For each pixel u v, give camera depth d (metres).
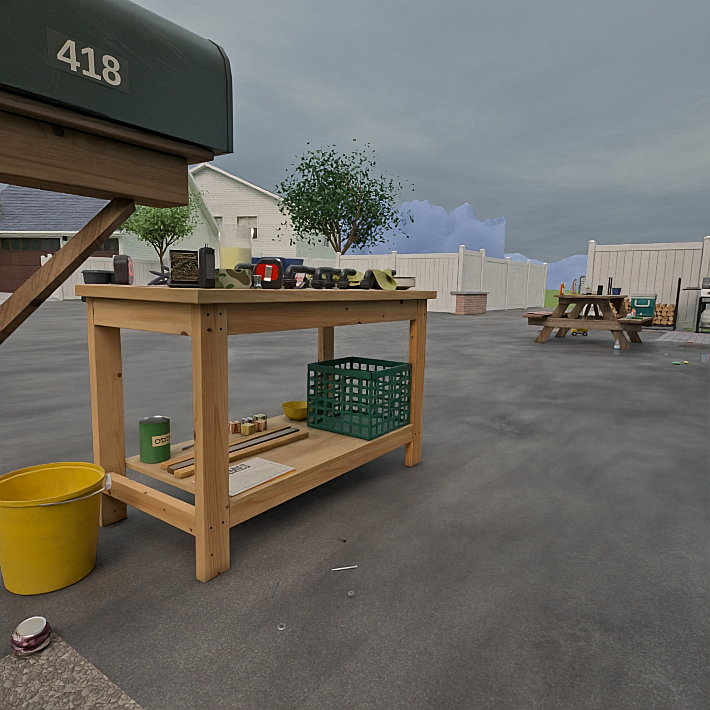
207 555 1.398
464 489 2.083
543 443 2.729
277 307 1.525
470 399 3.755
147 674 1.079
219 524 1.422
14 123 0.740
